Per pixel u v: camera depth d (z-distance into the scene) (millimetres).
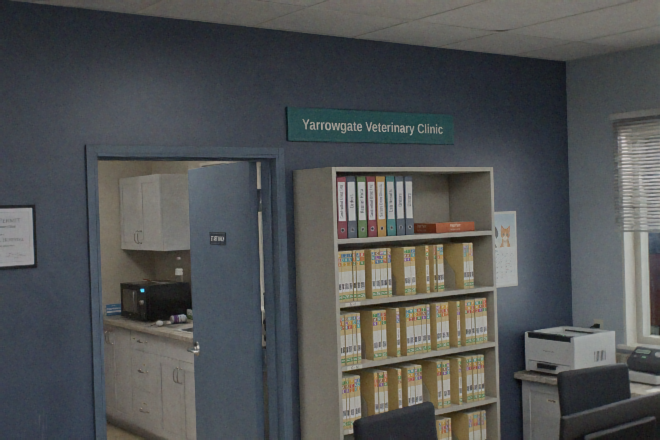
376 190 4388
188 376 6327
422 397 4704
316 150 4560
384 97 4828
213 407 5045
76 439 3811
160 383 6676
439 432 4618
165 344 6587
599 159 5533
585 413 2587
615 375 4243
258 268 4521
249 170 4499
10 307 3652
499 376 5338
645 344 5411
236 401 4741
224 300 4844
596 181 5556
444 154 5086
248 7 3927
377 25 4408
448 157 5104
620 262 5435
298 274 4453
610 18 4407
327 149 4601
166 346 6575
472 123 5220
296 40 4492
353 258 4294
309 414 4416
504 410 5361
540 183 5566
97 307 3857
